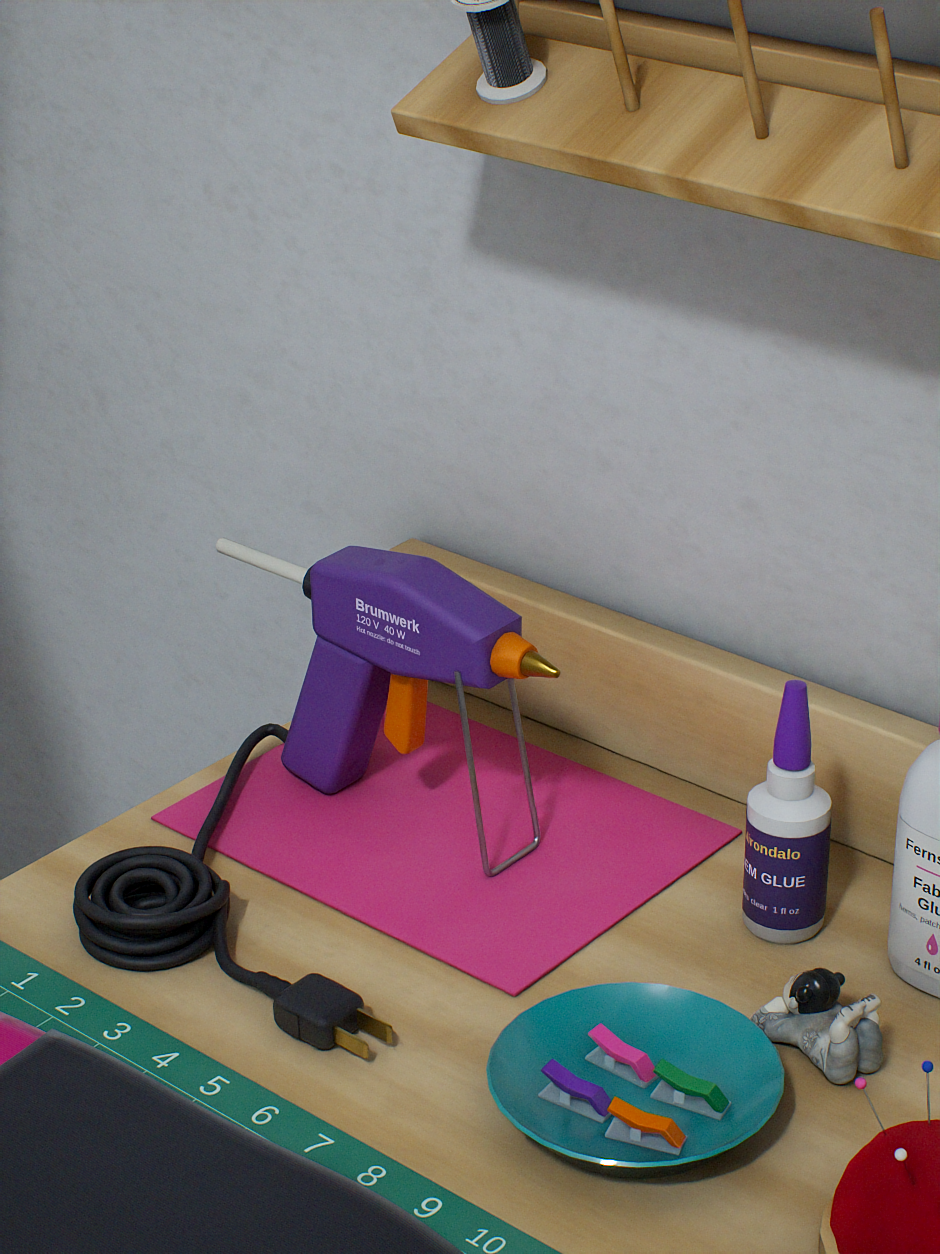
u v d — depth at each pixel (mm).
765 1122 840
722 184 875
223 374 1209
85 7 1178
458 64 976
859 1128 865
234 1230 816
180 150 1171
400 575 983
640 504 1061
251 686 1284
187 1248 808
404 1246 808
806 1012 901
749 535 1027
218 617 1282
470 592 982
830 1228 801
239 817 1048
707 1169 846
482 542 1133
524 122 935
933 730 990
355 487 1176
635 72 940
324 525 1201
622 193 1006
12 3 1212
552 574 1111
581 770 1079
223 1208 825
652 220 1001
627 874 1005
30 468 1343
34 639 1400
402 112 963
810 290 962
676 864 1012
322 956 961
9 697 1438
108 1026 917
